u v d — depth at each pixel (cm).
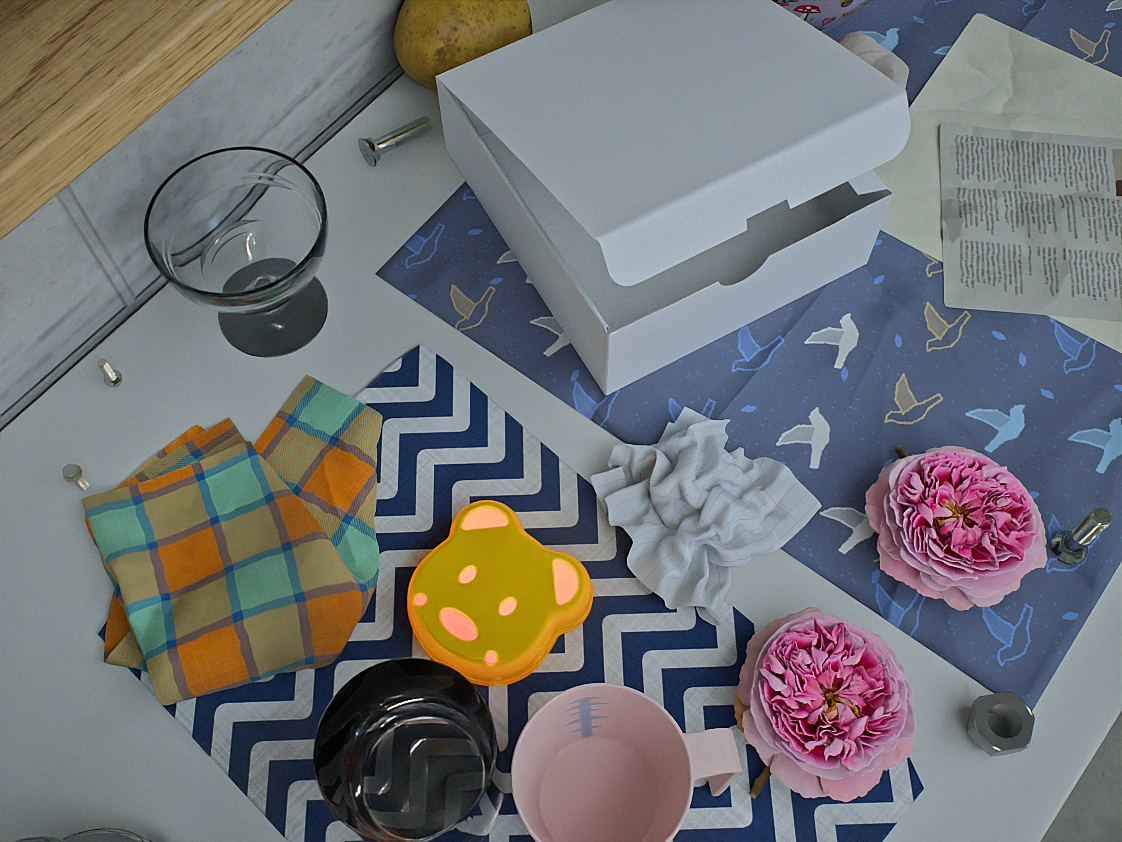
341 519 72.8
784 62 72.7
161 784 67.5
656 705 60.9
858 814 66.3
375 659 70.1
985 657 70.2
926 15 91.3
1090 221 82.8
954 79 88.6
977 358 78.7
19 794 67.3
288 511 72.4
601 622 71.0
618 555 72.7
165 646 67.9
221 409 77.4
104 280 77.2
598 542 73.1
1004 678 69.7
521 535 70.4
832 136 68.1
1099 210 83.2
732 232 67.9
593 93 73.9
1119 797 154.0
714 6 78.5
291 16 76.7
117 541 72.4
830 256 77.7
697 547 72.5
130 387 78.2
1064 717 68.8
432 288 81.2
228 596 69.3
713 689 69.2
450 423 76.6
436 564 69.7
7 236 68.5
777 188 68.0
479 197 83.5
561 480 74.9
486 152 76.6
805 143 67.6
